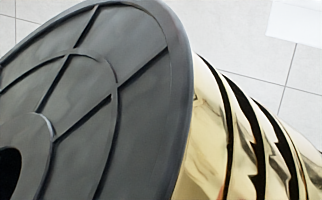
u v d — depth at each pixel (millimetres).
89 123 93
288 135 106
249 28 1353
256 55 1381
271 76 1396
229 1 1336
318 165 106
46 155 94
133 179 77
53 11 1478
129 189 76
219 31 1378
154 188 71
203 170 80
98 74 100
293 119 1435
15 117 111
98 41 108
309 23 429
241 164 86
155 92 85
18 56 131
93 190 80
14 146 105
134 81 91
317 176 102
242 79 1422
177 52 85
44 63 118
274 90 1412
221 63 1417
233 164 84
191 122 81
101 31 109
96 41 108
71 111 99
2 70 133
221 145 85
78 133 93
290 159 100
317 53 1337
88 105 96
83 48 109
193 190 77
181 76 81
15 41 1555
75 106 99
